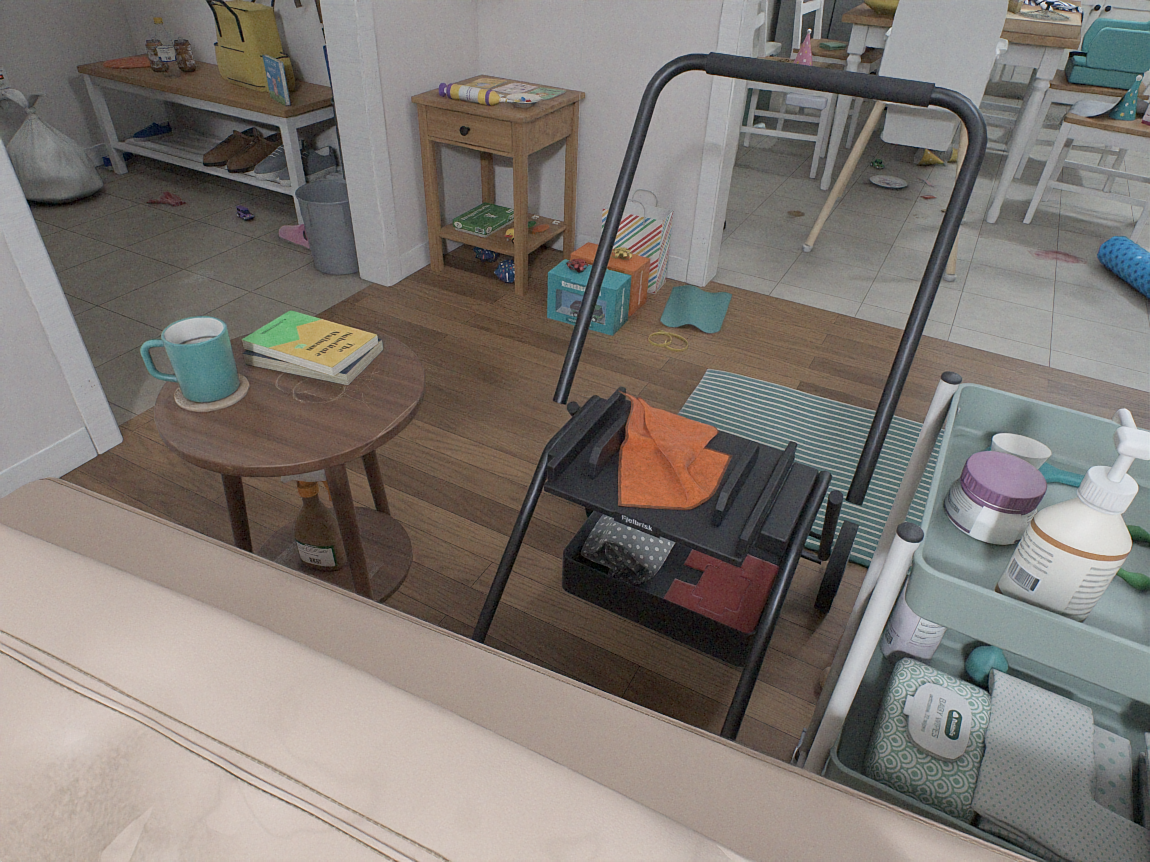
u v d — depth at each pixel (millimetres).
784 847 512
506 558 1189
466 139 2425
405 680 605
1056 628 566
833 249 3091
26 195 3067
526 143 2361
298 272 2732
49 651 448
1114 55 3536
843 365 2364
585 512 1784
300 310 2508
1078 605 581
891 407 1107
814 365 2357
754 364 2348
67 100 3341
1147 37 3454
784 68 1158
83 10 3286
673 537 1026
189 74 3154
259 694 429
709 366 2328
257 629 466
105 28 3386
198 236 2947
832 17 5388
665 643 1492
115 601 476
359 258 2663
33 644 454
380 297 2603
